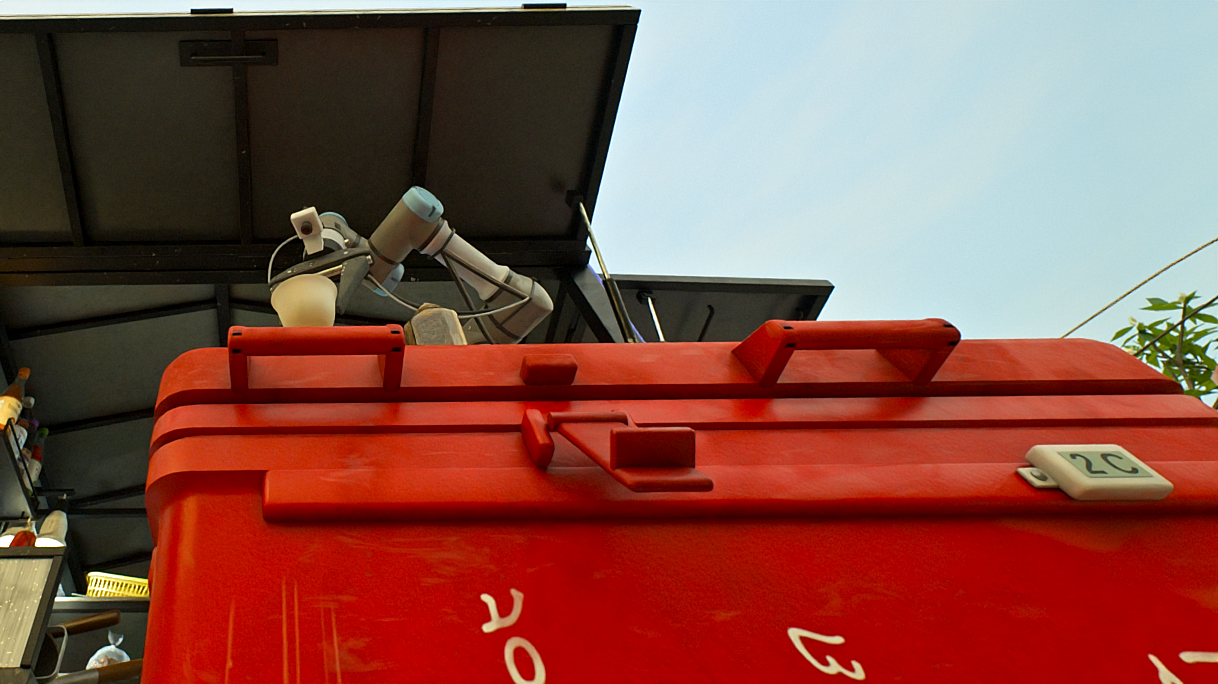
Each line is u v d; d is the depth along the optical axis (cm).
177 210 144.9
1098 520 35.5
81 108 134.0
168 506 38.2
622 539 35.1
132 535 265.3
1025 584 32.7
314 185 142.0
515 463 38.1
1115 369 43.5
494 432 40.5
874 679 29.3
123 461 241.5
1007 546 34.4
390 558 34.4
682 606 32.1
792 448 38.6
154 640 32.2
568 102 133.3
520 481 37.0
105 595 187.1
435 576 33.5
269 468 38.0
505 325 95.2
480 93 132.4
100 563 269.1
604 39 127.3
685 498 35.9
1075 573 33.2
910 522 35.6
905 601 32.1
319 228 89.9
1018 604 31.9
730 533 35.2
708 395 42.9
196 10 124.9
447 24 123.6
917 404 41.4
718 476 37.0
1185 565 33.4
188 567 34.2
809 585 32.9
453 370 44.4
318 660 30.3
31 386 213.1
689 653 30.3
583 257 148.2
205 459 38.6
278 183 141.8
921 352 42.2
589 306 136.9
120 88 132.1
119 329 209.4
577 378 43.5
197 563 34.3
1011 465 37.4
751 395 42.9
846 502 35.6
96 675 124.2
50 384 214.5
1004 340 46.4
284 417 41.3
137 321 209.4
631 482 29.4
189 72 130.5
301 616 32.0
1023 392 42.7
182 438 40.7
